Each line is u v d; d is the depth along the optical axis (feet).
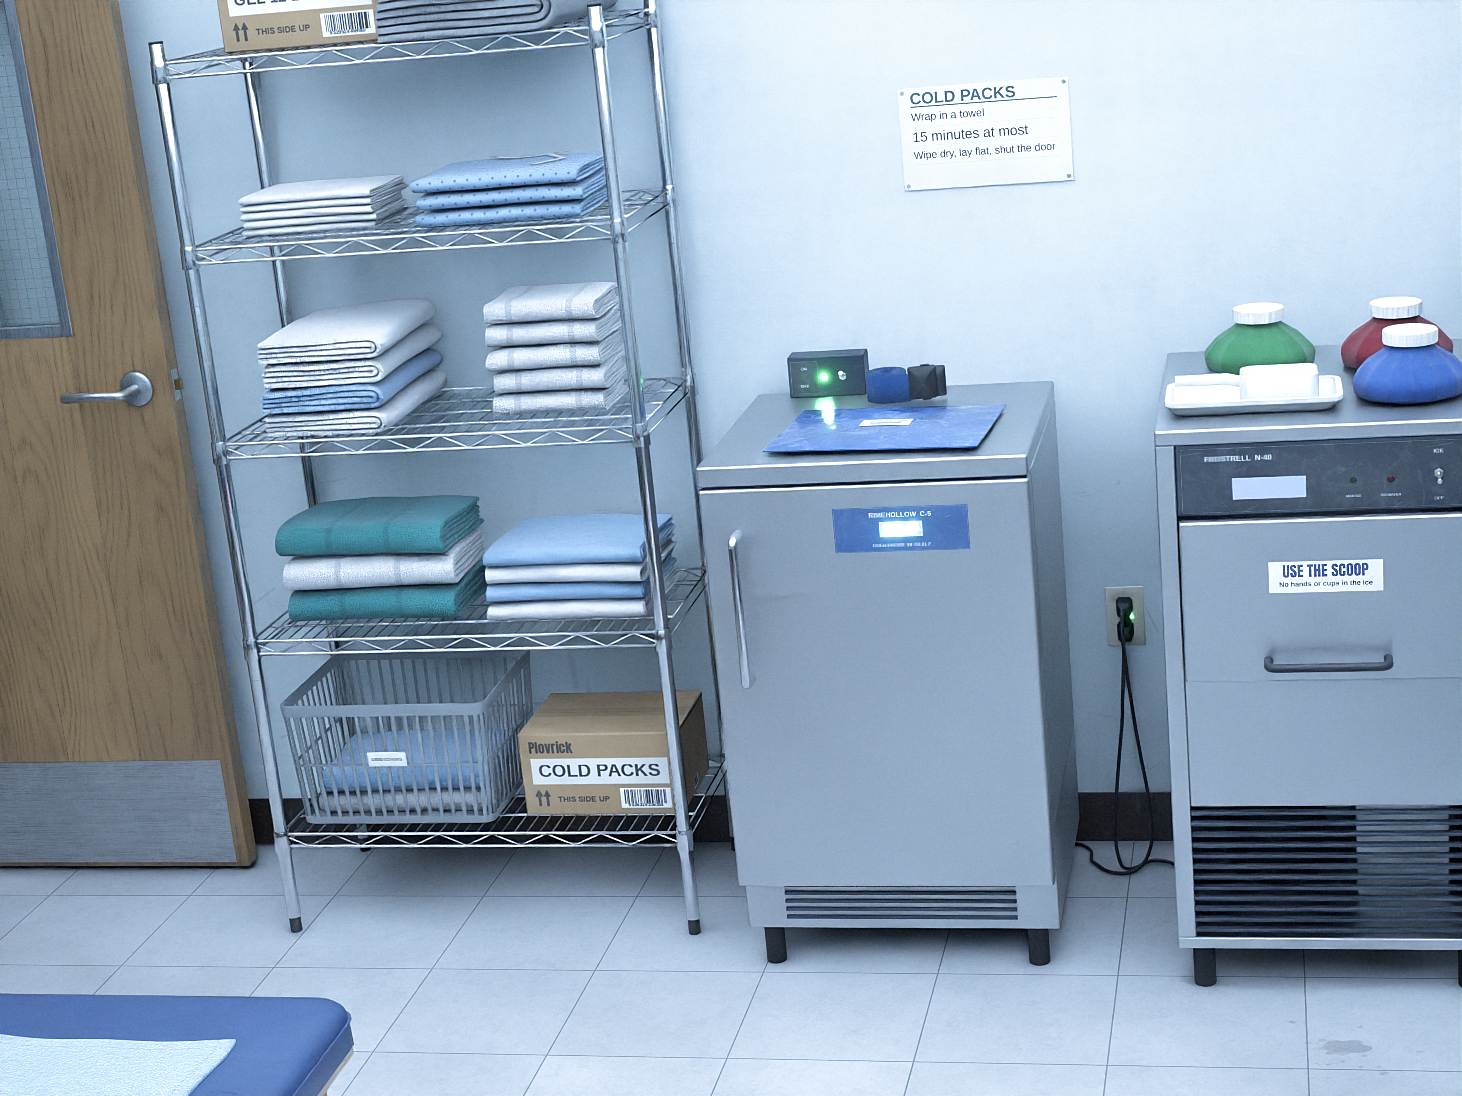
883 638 12.782
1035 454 12.773
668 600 14.203
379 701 15.684
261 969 14.265
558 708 14.696
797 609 12.838
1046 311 14.007
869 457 12.579
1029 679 12.676
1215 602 12.131
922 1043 12.611
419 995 13.728
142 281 14.663
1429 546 11.819
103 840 15.899
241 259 13.539
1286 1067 12.010
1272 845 12.522
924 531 12.558
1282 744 12.350
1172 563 12.193
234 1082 8.648
